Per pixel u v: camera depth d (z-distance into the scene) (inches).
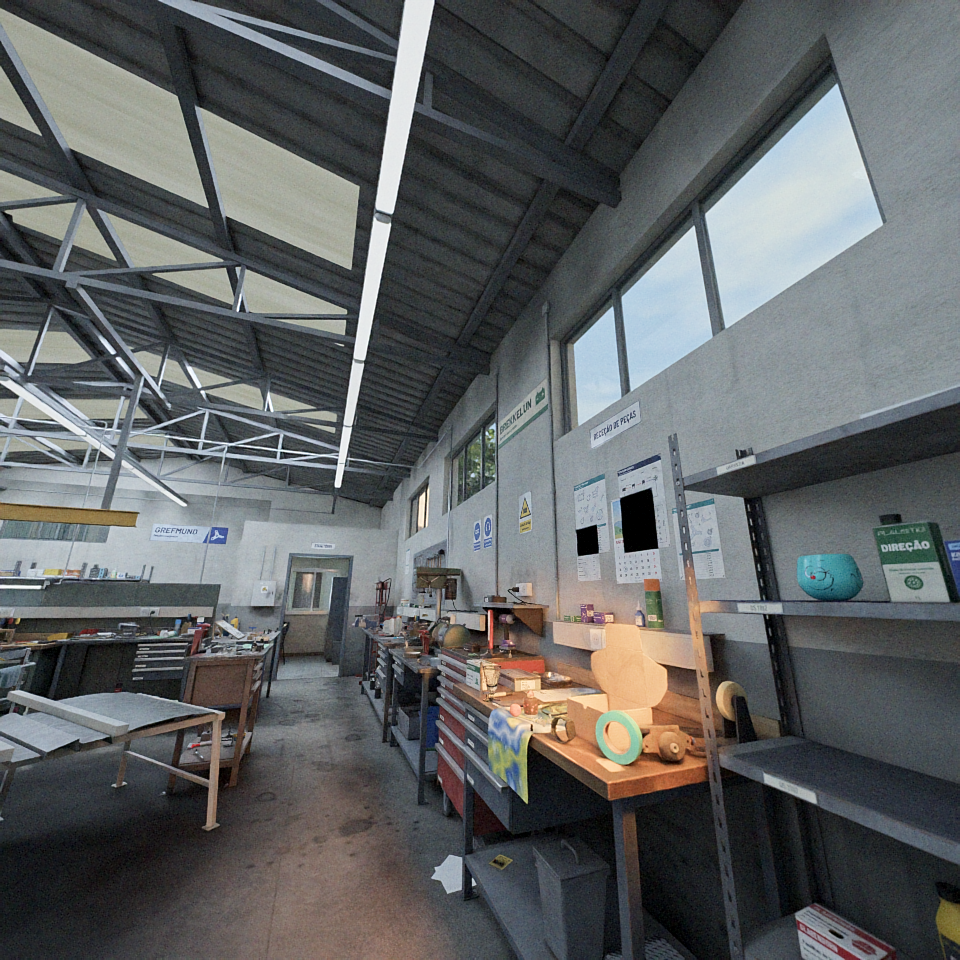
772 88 59.81
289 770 129.71
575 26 74.73
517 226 114.65
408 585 266.95
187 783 120.12
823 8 54.09
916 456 39.02
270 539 291.02
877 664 41.74
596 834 77.49
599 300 101.46
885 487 42.67
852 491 45.33
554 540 101.72
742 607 41.36
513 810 62.73
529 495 118.57
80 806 106.53
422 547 240.78
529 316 132.37
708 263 71.36
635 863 39.98
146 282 165.05
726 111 67.17
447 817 102.46
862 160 50.72
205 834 94.35
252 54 67.73
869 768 38.08
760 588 52.26
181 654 178.87
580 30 75.10
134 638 173.10
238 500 398.57
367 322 124.51
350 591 301.72
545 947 55.94
